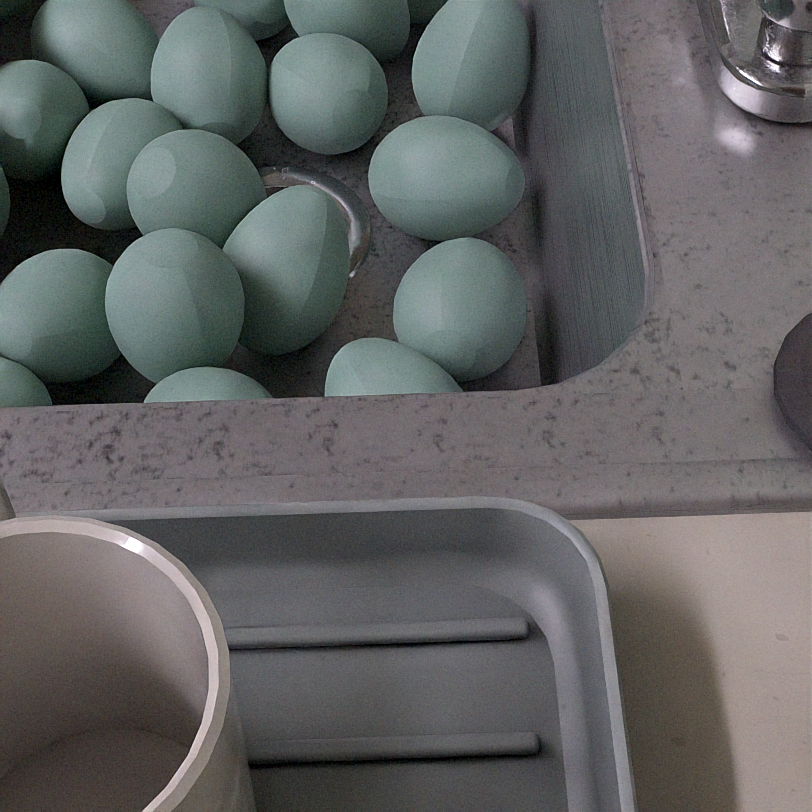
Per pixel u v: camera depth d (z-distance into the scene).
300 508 0.423
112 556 0.331
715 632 0.432
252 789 0.360
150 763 0.391
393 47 0.816
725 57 0.551
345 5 0.784
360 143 0.774
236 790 0.325
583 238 0.632
